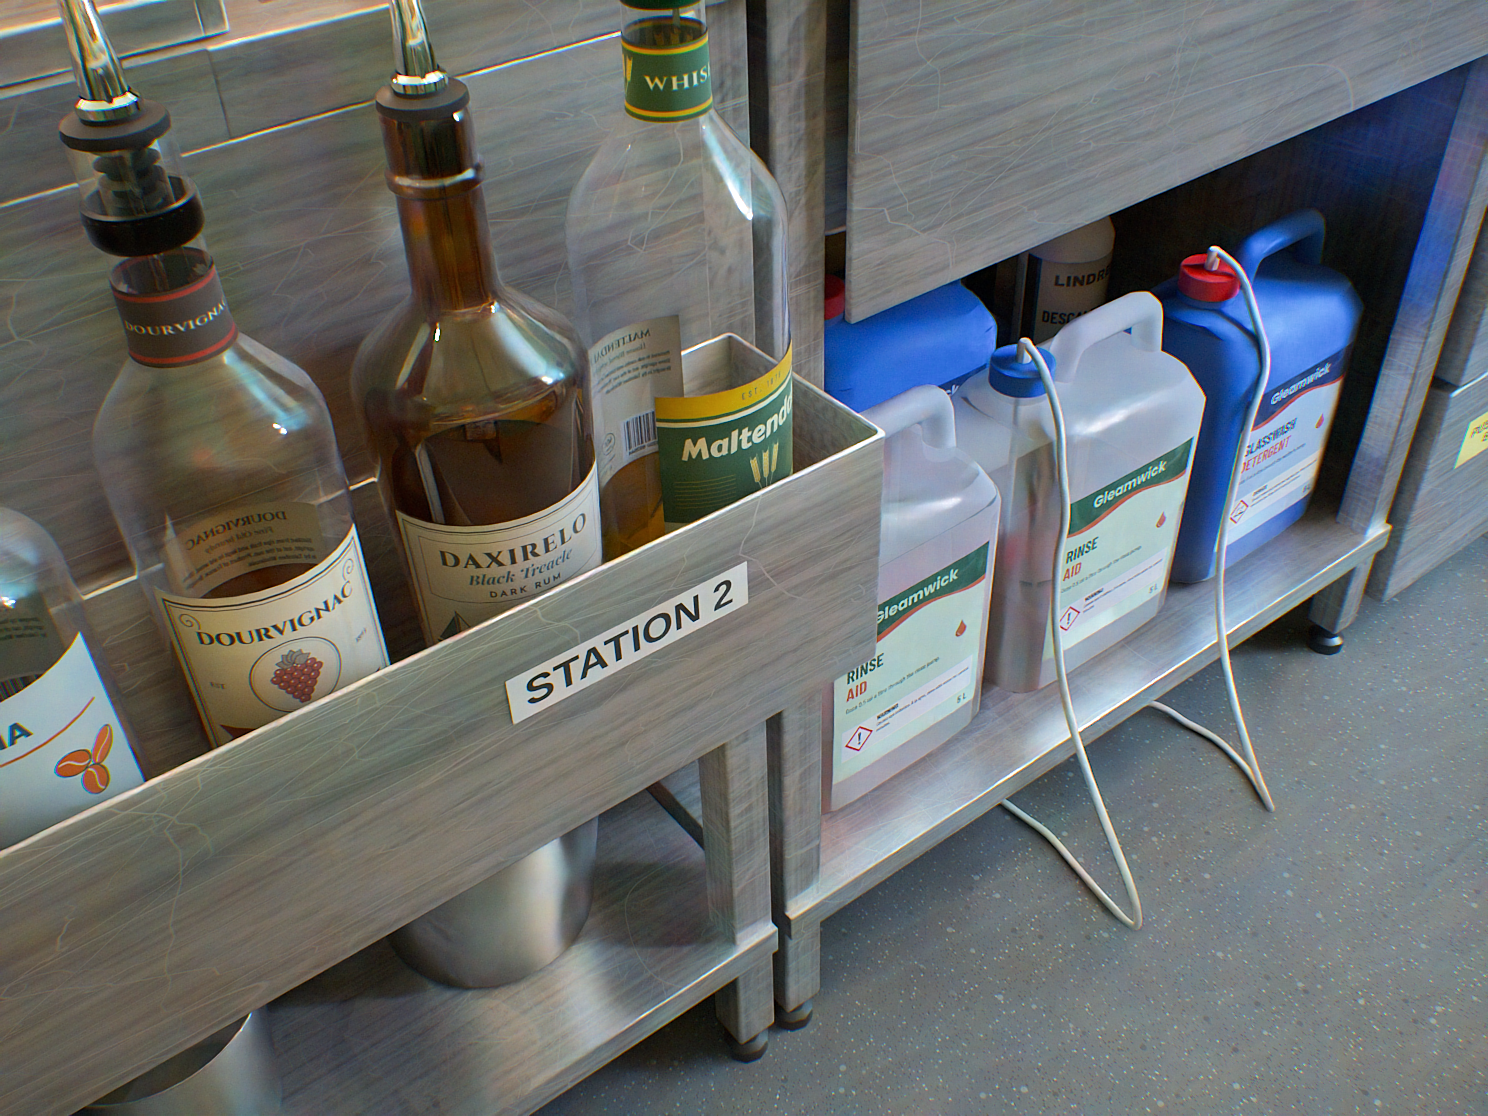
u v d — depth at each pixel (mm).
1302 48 819
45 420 480
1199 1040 1062
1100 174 763
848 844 1024
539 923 909
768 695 625
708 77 494
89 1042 484
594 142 559
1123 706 1130
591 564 547
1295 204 1255
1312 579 1237
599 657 544
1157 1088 1033
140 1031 496
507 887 862
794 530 579
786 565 587
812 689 644
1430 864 1181
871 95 635
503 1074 891
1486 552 1489
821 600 614
